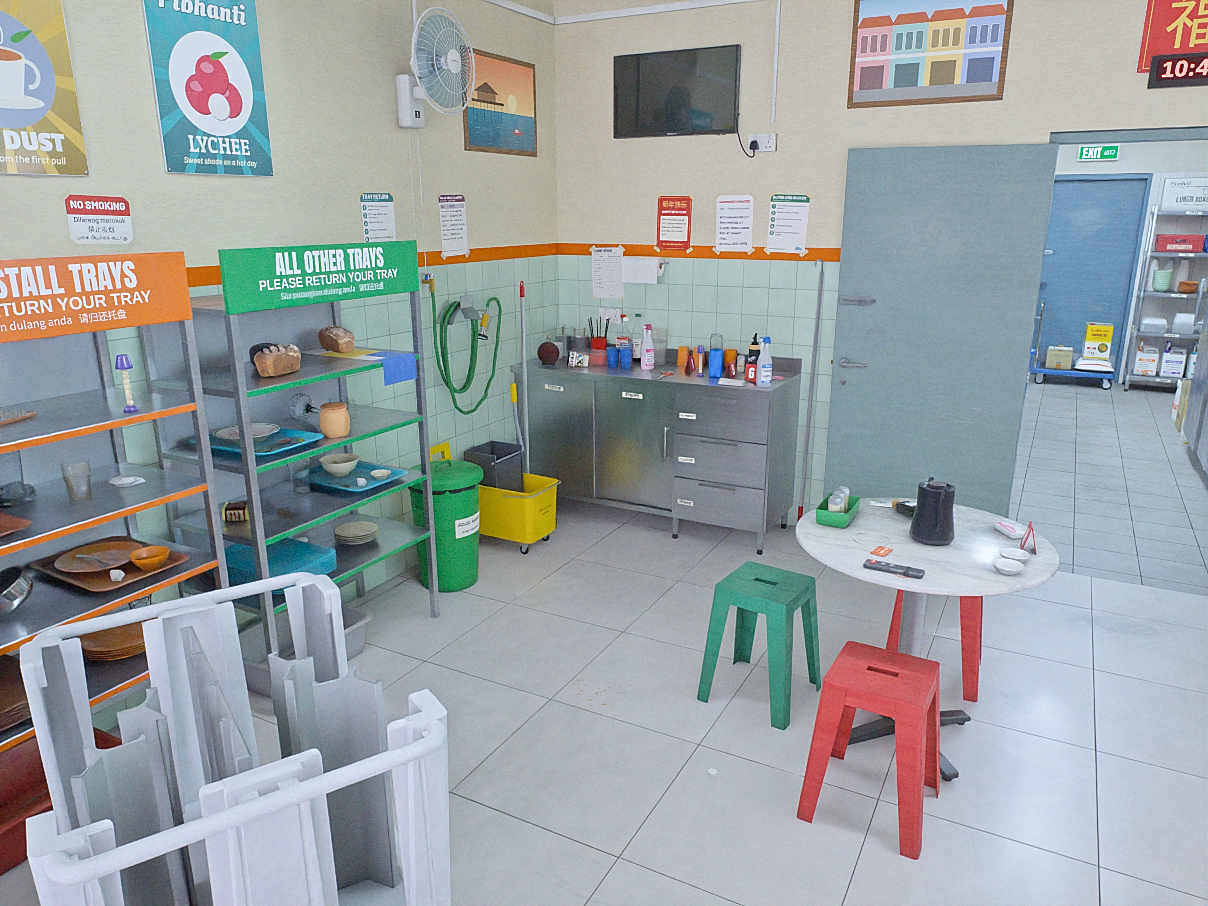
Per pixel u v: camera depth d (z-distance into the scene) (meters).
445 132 4.175
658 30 4.597
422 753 1.599
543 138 4.929
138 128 2.829
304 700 1.940
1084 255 8.881
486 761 2.835
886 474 4.468
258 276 2.753
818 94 4.294
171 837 1.370
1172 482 5.700
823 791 2.686
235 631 2.206
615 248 5.029
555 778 2.749
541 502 4.484
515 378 4.972
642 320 5.063
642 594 4.063
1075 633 3.681
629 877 2.341
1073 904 2.247
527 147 4.780
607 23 4.721
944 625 3.752
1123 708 3.126
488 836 2.497
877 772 2.775
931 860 2.400
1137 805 2.619
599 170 4.961
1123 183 8.570
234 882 1.526
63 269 2.218
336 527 3.615
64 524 2.331
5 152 2.481
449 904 1.841
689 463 4.549
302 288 2.917
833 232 4.425
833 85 4.251
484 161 4.474
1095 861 2.394
